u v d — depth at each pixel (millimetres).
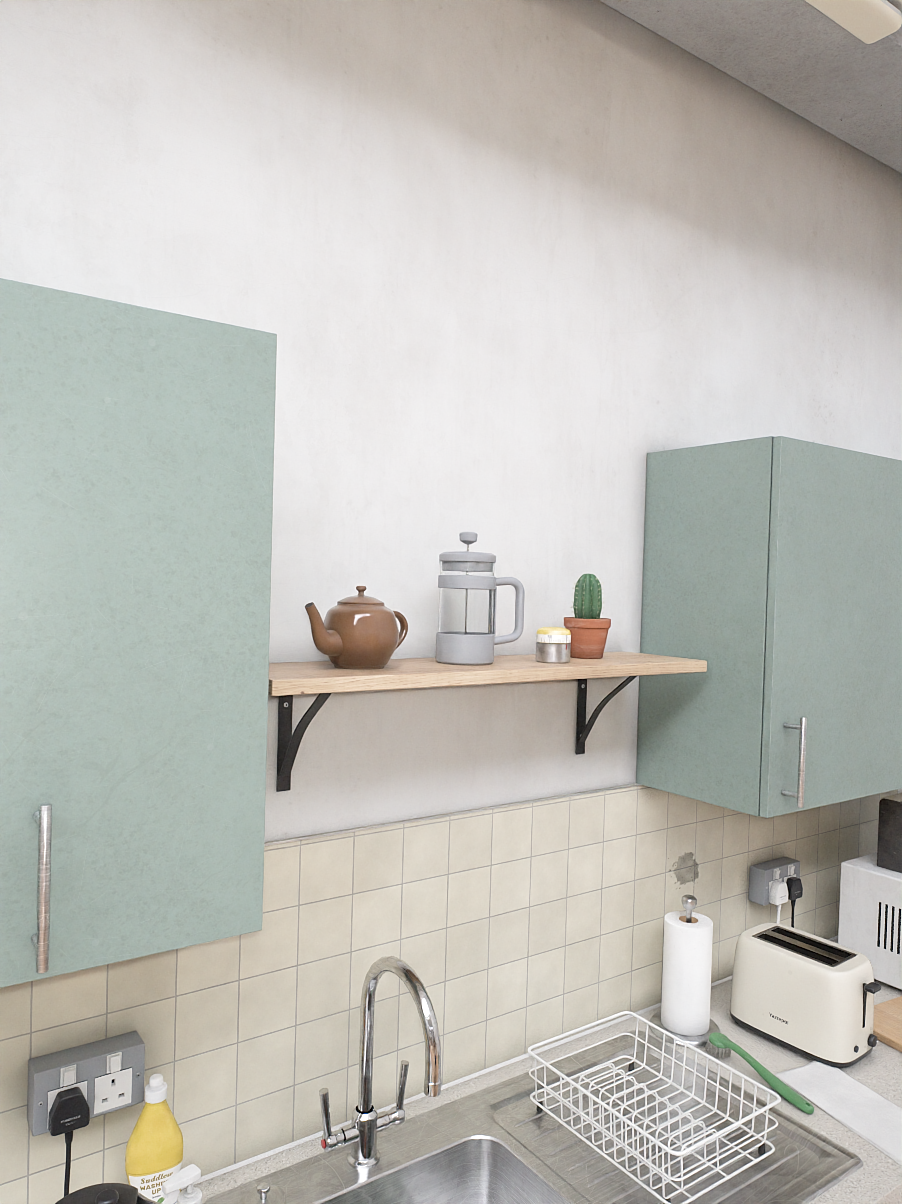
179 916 993
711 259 1995
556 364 1733
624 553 1863
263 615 1040
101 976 1257
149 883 972
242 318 1355
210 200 1320
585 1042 1795
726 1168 1423
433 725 1590
